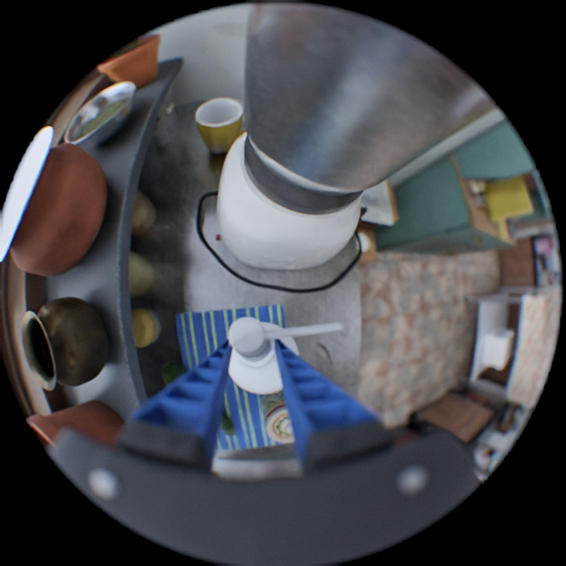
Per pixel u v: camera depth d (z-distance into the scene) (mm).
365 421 62
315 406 71
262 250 237
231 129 282
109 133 140
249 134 110
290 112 69
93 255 167
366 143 71
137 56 89
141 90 169
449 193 552
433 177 613
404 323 1301
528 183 323
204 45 174
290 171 117
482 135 281
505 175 261
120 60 75
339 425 74
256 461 438
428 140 58
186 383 81
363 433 50
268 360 160
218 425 75
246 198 183
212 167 361
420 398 1348
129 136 172
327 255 264
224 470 421
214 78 289
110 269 172
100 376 164
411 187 768
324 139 78
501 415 665
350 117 59
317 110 61
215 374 98
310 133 77
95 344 129
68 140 108
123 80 125
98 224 143
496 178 306
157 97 177
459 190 497
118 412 165
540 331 500
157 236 342
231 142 325
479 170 368
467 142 367
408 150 70
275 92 62
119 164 171
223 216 222
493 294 1647
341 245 247
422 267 1346
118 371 170
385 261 1277
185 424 66
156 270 341
